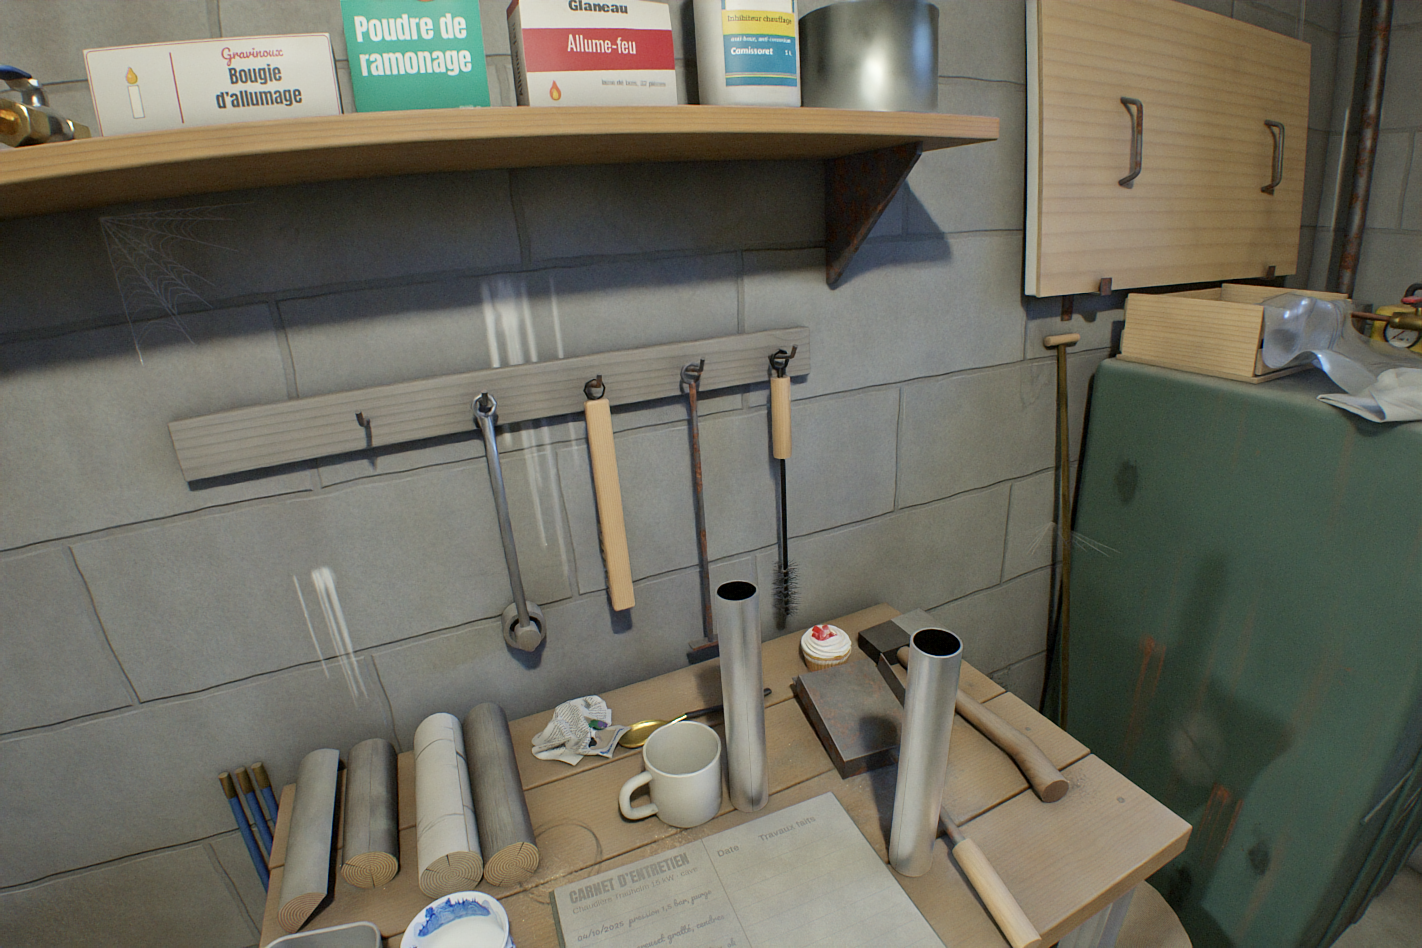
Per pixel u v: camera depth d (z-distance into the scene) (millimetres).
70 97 481
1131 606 1053
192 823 705
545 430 744
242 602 663
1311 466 763
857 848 602
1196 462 908
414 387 655
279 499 651
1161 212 984
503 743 713
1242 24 971
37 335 521
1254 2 1013
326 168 505
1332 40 1141
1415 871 1267
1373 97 1044
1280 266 1167
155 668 644
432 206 630
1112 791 645
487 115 454
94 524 584
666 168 710
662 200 719
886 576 1033
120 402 566
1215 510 894
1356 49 1127
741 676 607
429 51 454
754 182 755
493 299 680
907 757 535
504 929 495
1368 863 882
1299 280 1310
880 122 579
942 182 859
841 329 863
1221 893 958
